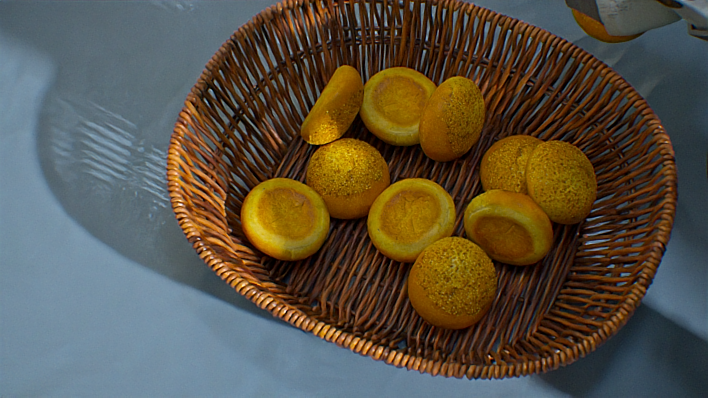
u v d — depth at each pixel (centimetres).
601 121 119.6
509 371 103.9
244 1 134.5
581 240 119.4
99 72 131.2
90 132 128.0
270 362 116.4
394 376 115.3
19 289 120.6
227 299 119.3
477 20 132.3
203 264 121.0
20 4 135.4
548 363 104.1
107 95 129.9
